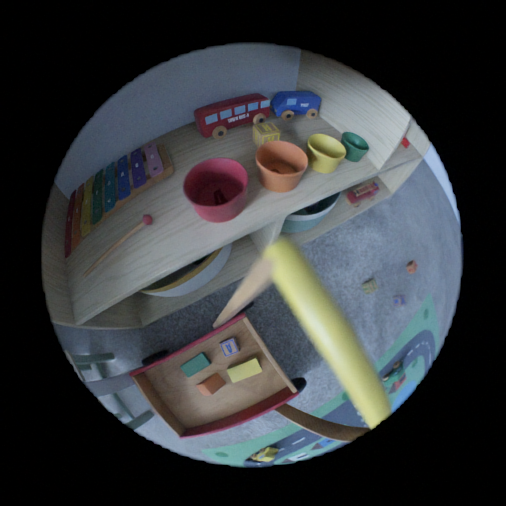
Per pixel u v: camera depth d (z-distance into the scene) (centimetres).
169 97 26.0
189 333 52.1
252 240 55.8
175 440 36.7
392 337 50.4
